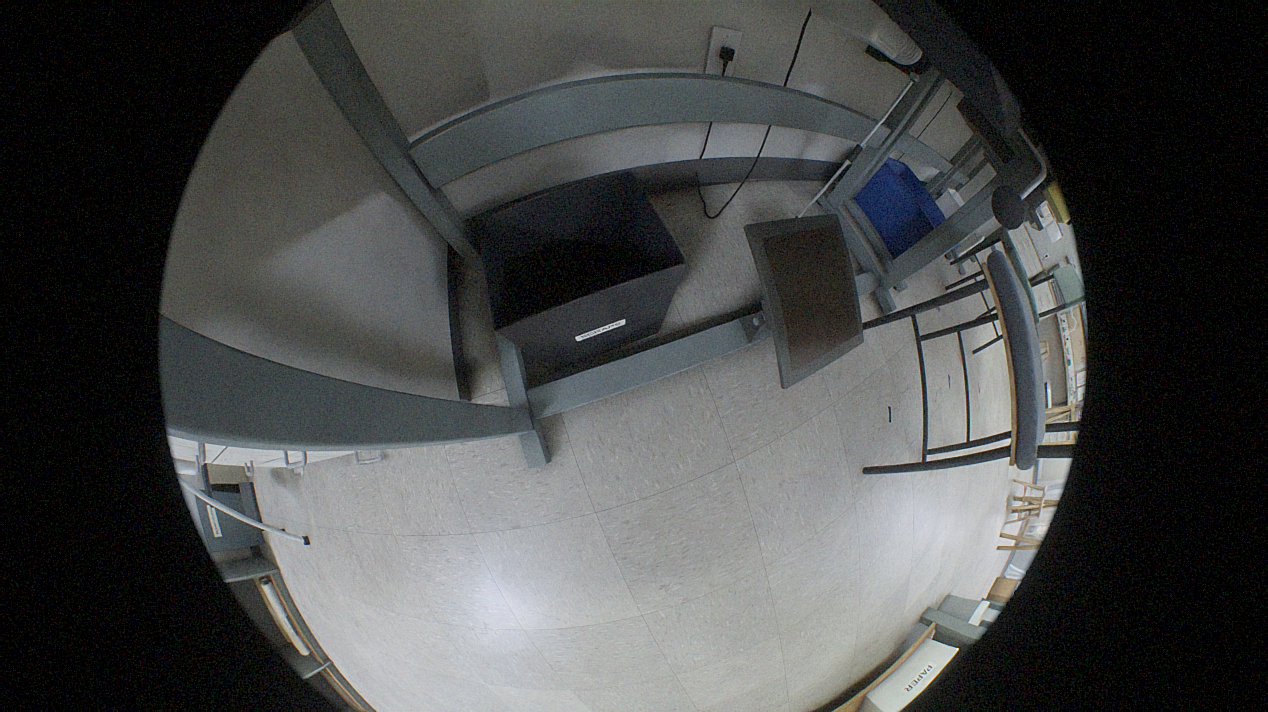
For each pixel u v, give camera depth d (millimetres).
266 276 83
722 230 636
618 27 222
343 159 173
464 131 216
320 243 158
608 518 454
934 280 630
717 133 506
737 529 439
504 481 472
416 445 171
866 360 536
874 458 460
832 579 366
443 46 157
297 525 331
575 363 542
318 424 75
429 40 134
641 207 359
